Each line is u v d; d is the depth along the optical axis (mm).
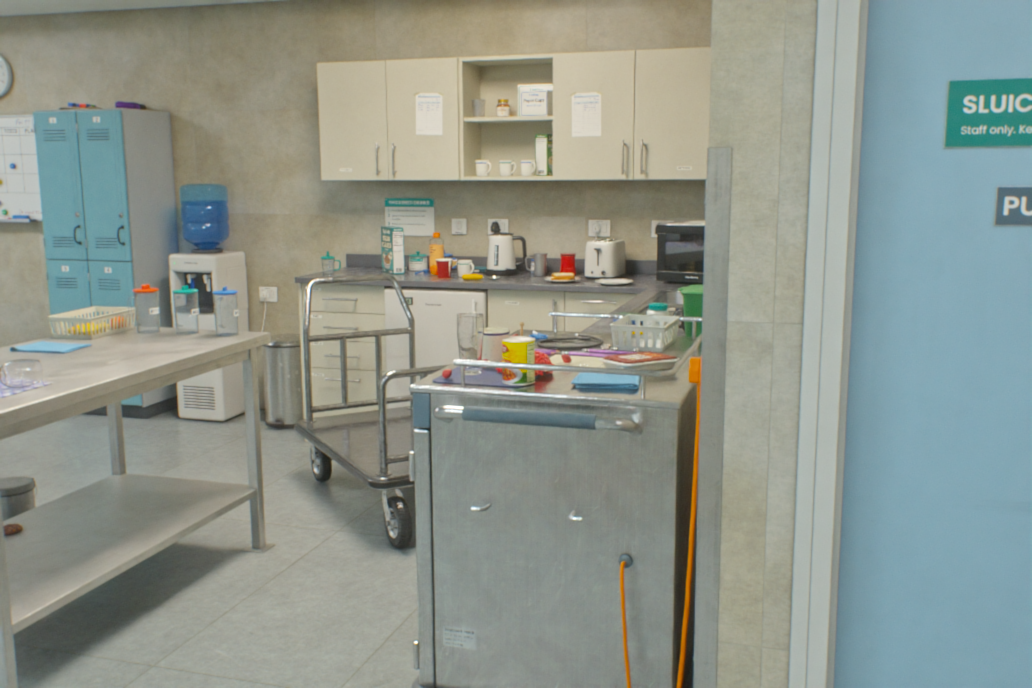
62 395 2886
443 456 2397
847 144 1693
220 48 6015
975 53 1681
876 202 1764
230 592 3620
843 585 1889
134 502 3820
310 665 3087
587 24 5351
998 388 1754
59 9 6165
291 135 5970
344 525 4284
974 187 1714
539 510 2346
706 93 4917
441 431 2388
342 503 4564
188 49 6080
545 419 2197
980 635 1831
